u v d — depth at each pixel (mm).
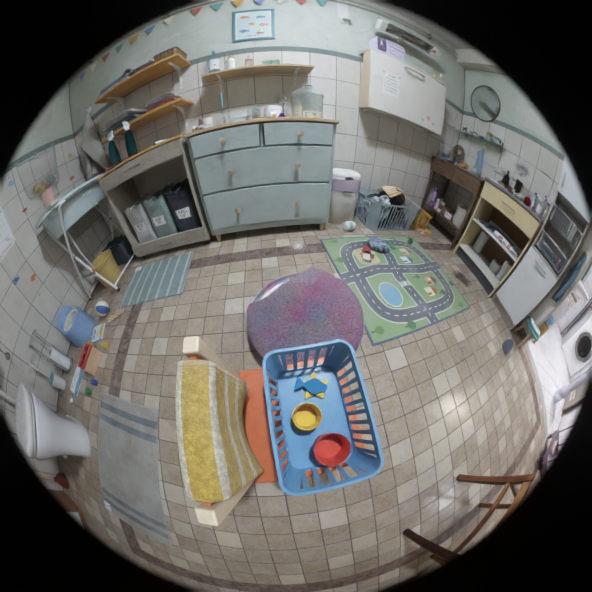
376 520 224
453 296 884
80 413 371
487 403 421
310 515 288
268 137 727
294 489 171
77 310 659
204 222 1120
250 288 960
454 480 233
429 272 1027
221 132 651
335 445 287
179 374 193
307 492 160
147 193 1067
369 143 1047
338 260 1089
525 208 324
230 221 1127
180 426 149
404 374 629
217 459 138
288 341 590
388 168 1229
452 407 482
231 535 196
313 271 771
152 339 752
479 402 445
